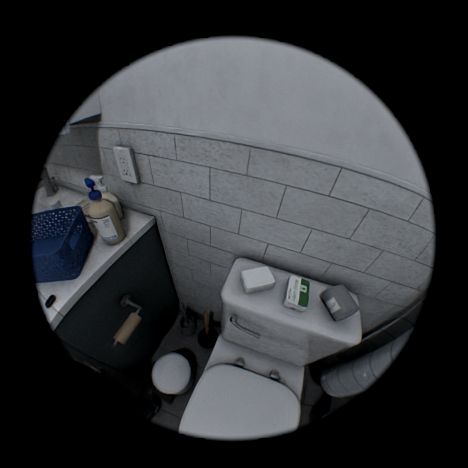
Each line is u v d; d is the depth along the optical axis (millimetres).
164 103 387
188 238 676
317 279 581
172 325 1175
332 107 291
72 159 616
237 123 369
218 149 414
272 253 575
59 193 733
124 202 671
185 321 1153
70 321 412
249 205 486
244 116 355
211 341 1069
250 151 392
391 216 367
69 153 599
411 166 293
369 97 253
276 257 580
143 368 904
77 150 573
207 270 778
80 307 441
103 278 505
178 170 491
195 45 284
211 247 664
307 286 501
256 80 304
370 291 532
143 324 799
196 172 476
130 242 572
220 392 588
